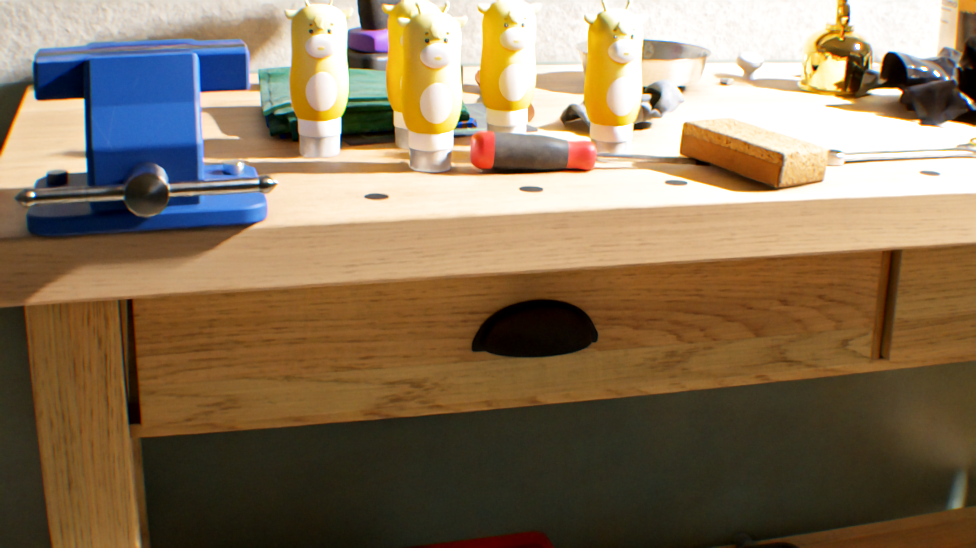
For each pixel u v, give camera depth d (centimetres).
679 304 110.0
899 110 140.0
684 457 184.3
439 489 175.7
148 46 88.4
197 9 149.1
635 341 109.9
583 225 99.4
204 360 100.7
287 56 153.5
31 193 80.5
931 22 174.4
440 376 106.2
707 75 156.3
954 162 117.1
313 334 102.4
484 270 98.4
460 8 157.2
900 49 174.3
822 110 138.1
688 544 188.9
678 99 126.4
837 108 139.5
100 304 96.1
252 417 103.1
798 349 114.4
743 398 183.9
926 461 196.5
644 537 186.6
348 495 172.4
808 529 194.1
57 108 131.4
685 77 142.2
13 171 106.4
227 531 169.5
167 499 166.0
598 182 105.9
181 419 101.6
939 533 184.7
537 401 110.8
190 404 101.4
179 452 164.5
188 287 92.9
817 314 113.9
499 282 105.2
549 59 162.0
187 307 99.1
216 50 86.5
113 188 82.0
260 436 166.8
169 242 91.6
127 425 99.5
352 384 104.5
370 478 172.5
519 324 104.9
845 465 192.4
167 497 165.9
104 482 100.3
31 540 162.7
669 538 187.8
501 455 176.5
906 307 116.2
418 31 104.1
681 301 109.9
